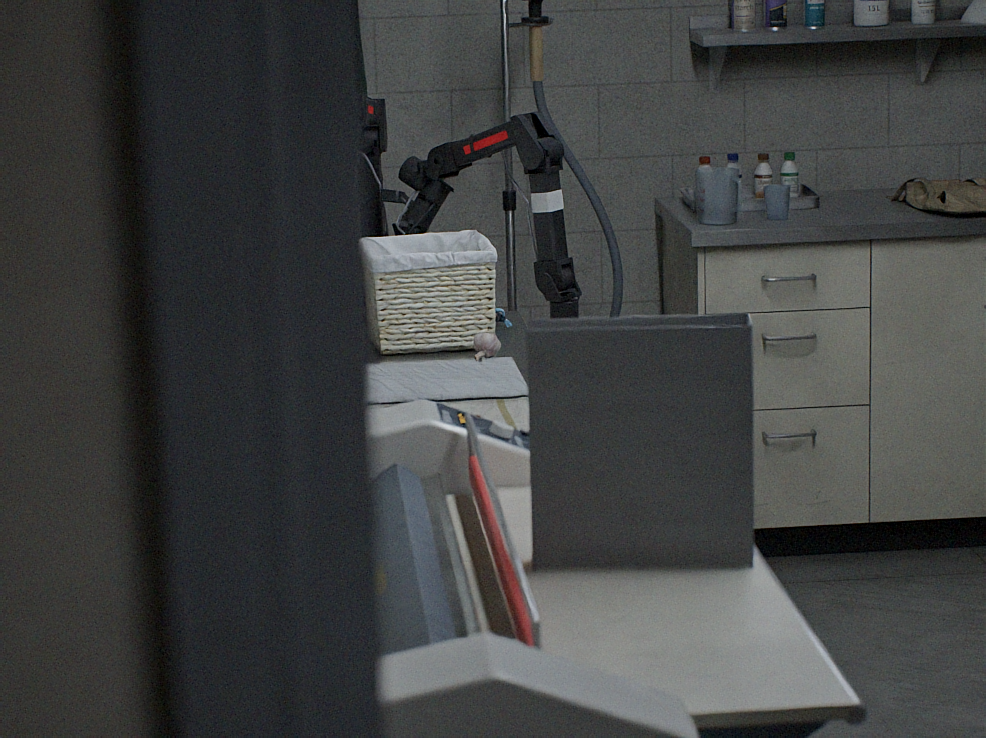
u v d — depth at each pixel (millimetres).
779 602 2905
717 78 6468
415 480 3386
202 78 897
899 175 6629
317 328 1104
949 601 5899
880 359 6141
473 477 3345
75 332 926
